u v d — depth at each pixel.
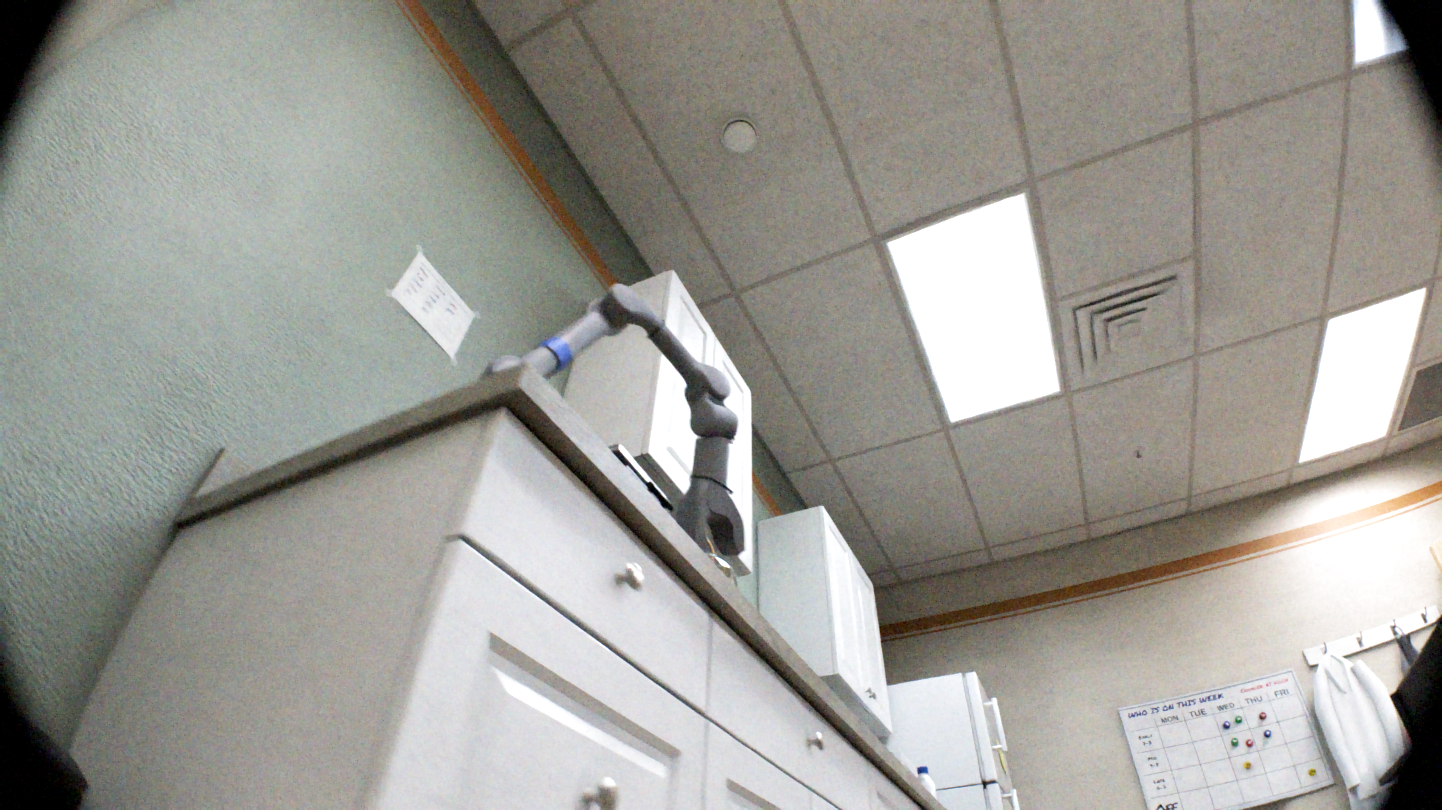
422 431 0.703
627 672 0.716
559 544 0.676
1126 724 3.320
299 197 1.232
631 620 0.755
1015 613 4.007
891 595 4.460
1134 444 3.434
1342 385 3.083
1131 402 3.214
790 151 2.367
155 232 0.942
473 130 1.867
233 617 0.642
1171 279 2.716
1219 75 2.081
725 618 0.985
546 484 0.686
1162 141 2.268
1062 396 3.193
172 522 0.861
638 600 0.781
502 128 2.019
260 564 0.687
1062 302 2.798
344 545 0.631
